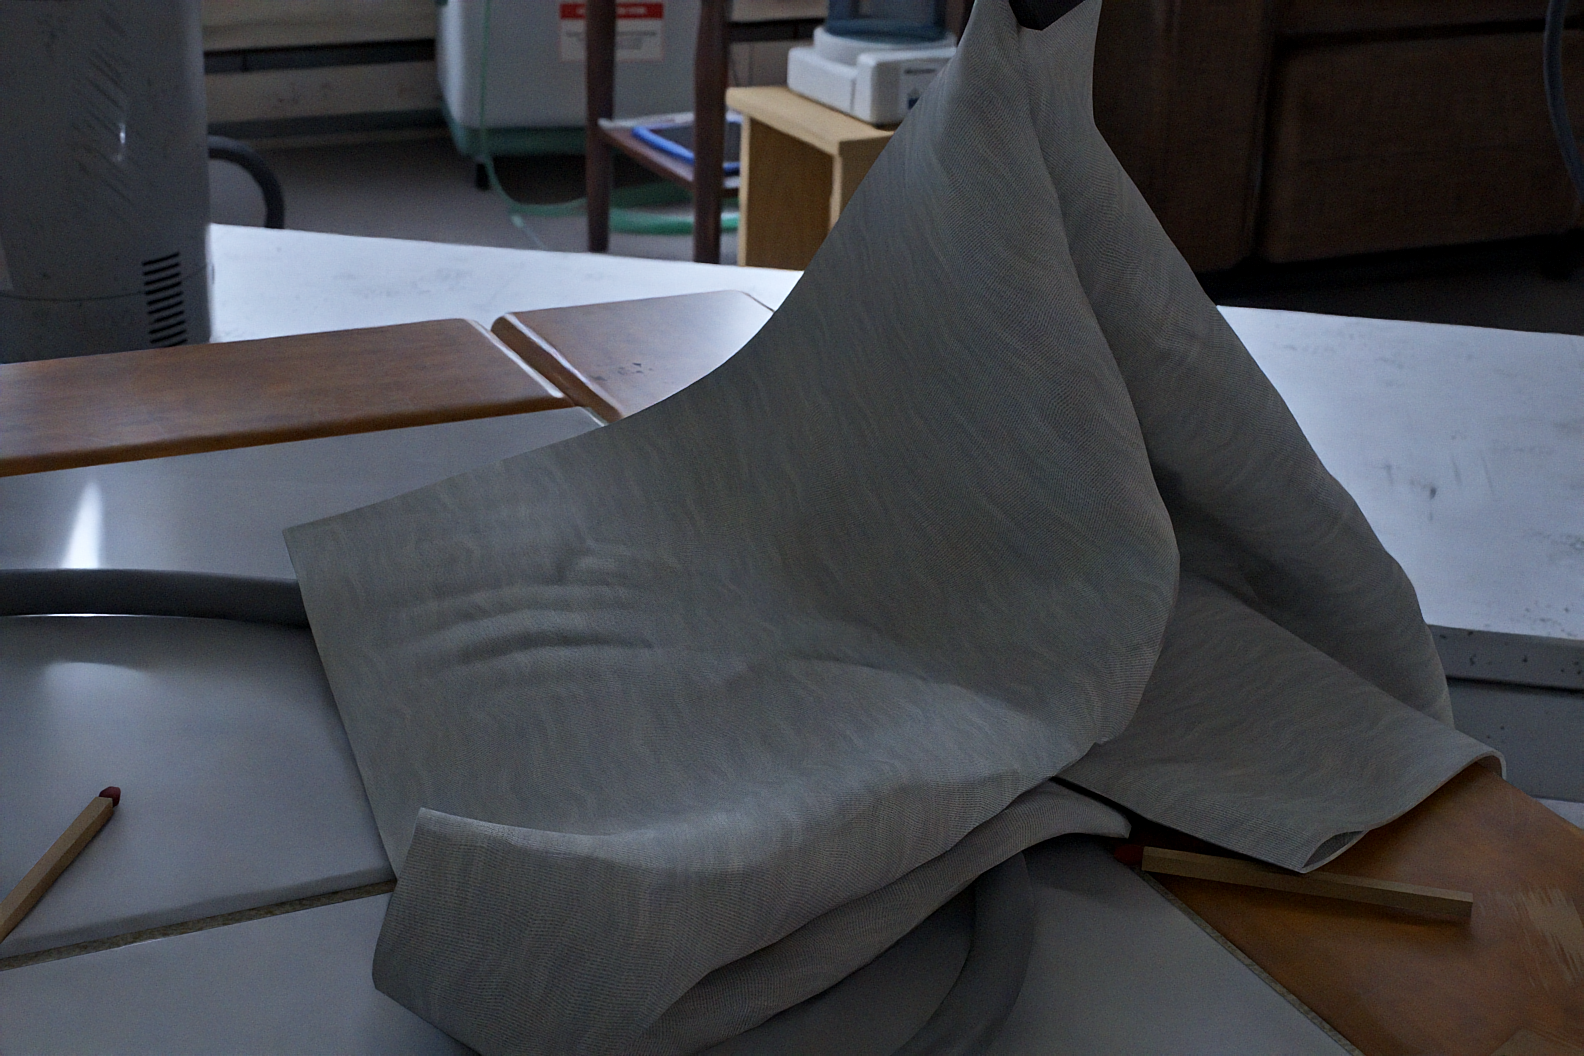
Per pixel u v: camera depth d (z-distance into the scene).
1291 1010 0.286
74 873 0.304
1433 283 3.288
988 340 0.340
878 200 0.363
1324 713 0.350
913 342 0.355
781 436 0.384
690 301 0.533
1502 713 0.742
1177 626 0.374
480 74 3.445
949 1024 0.268
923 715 0.326
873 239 0.363
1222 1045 0.278
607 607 0.353
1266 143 2.991
